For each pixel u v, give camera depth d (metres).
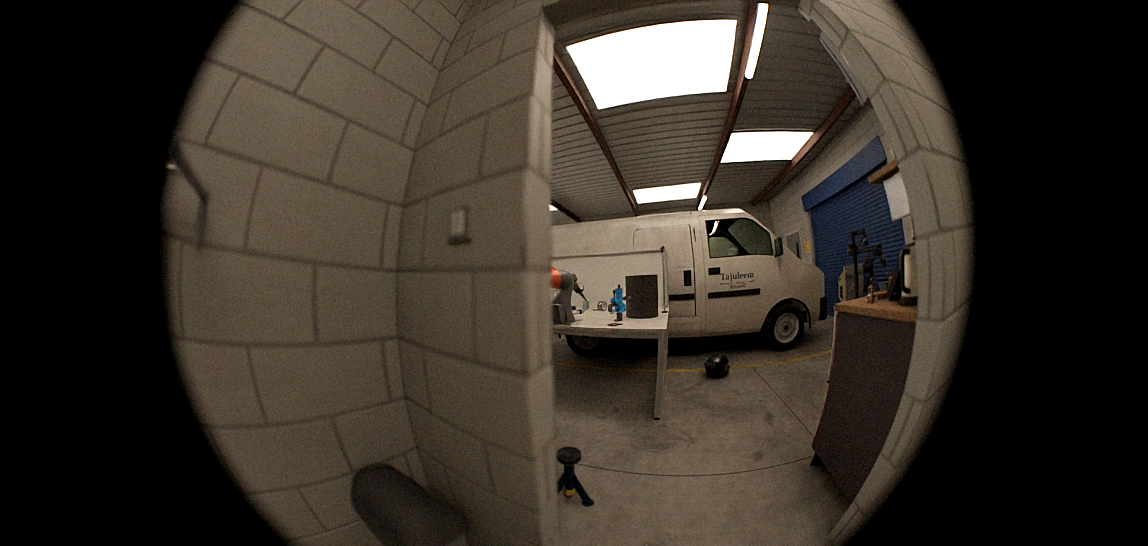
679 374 2.227
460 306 0.530
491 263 0.507
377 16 0.442
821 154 2.707
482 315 0.499
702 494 0.601
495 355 0.471
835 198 2.639
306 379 0.312
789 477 0.435
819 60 1.096
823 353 1.558
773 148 3.092
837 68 1.008
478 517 0.435
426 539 0.197
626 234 3.241
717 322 2.528
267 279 0.266
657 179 4.985
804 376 1.322
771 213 5.609
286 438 0.172
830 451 0.333
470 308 0.516
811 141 2.439
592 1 0.591
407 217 0.688
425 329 0.579
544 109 0.605
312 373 0.336
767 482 0.489
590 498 0.722
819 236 3.343
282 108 0.256
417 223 0.654
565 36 1.710
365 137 0.547
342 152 0.478
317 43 0.279
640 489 0.748
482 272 0.516
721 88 2.109
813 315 1.975
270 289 0.272
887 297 0.342
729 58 1.637
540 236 0.540
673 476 0.794
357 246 0.541
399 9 0.518
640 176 4.900
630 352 3.274
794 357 1.798
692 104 2.521
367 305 0.553
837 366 0.532
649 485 0.765
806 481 0.338
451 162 0.624
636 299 2.064
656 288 2.089
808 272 2.073
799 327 2.028
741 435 0.957
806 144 2.617
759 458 0.686
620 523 0.540
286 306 0.310
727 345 2.911
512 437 0.429
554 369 2.699
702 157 3.860
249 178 0.206
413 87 0.696
